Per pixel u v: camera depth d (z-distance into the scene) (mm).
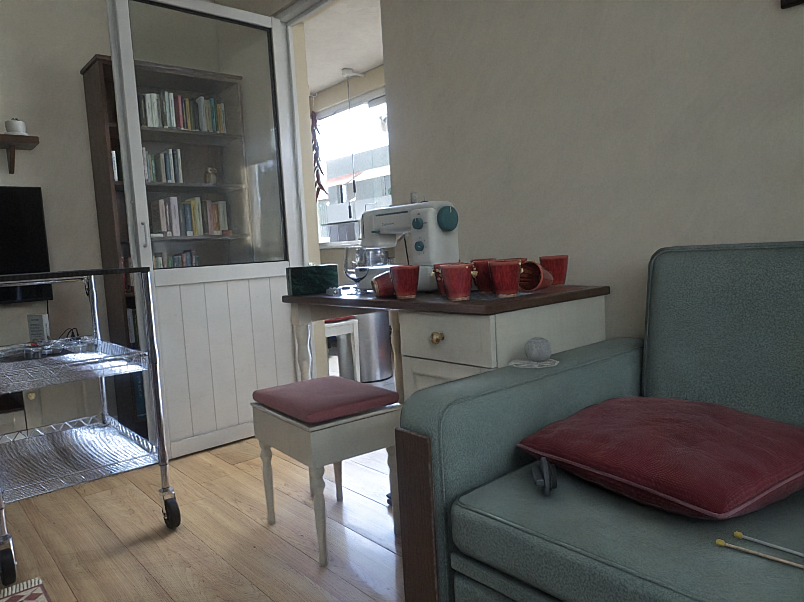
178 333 2755
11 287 2884
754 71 1457
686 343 1468
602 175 1789
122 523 2110
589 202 1831
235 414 2959
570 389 1383
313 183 3317
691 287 1469
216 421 2893
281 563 1773
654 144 1661
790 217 1431
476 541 1047
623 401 1194
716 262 1430
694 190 1593
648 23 1640
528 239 2018
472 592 1090
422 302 1612
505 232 2090
